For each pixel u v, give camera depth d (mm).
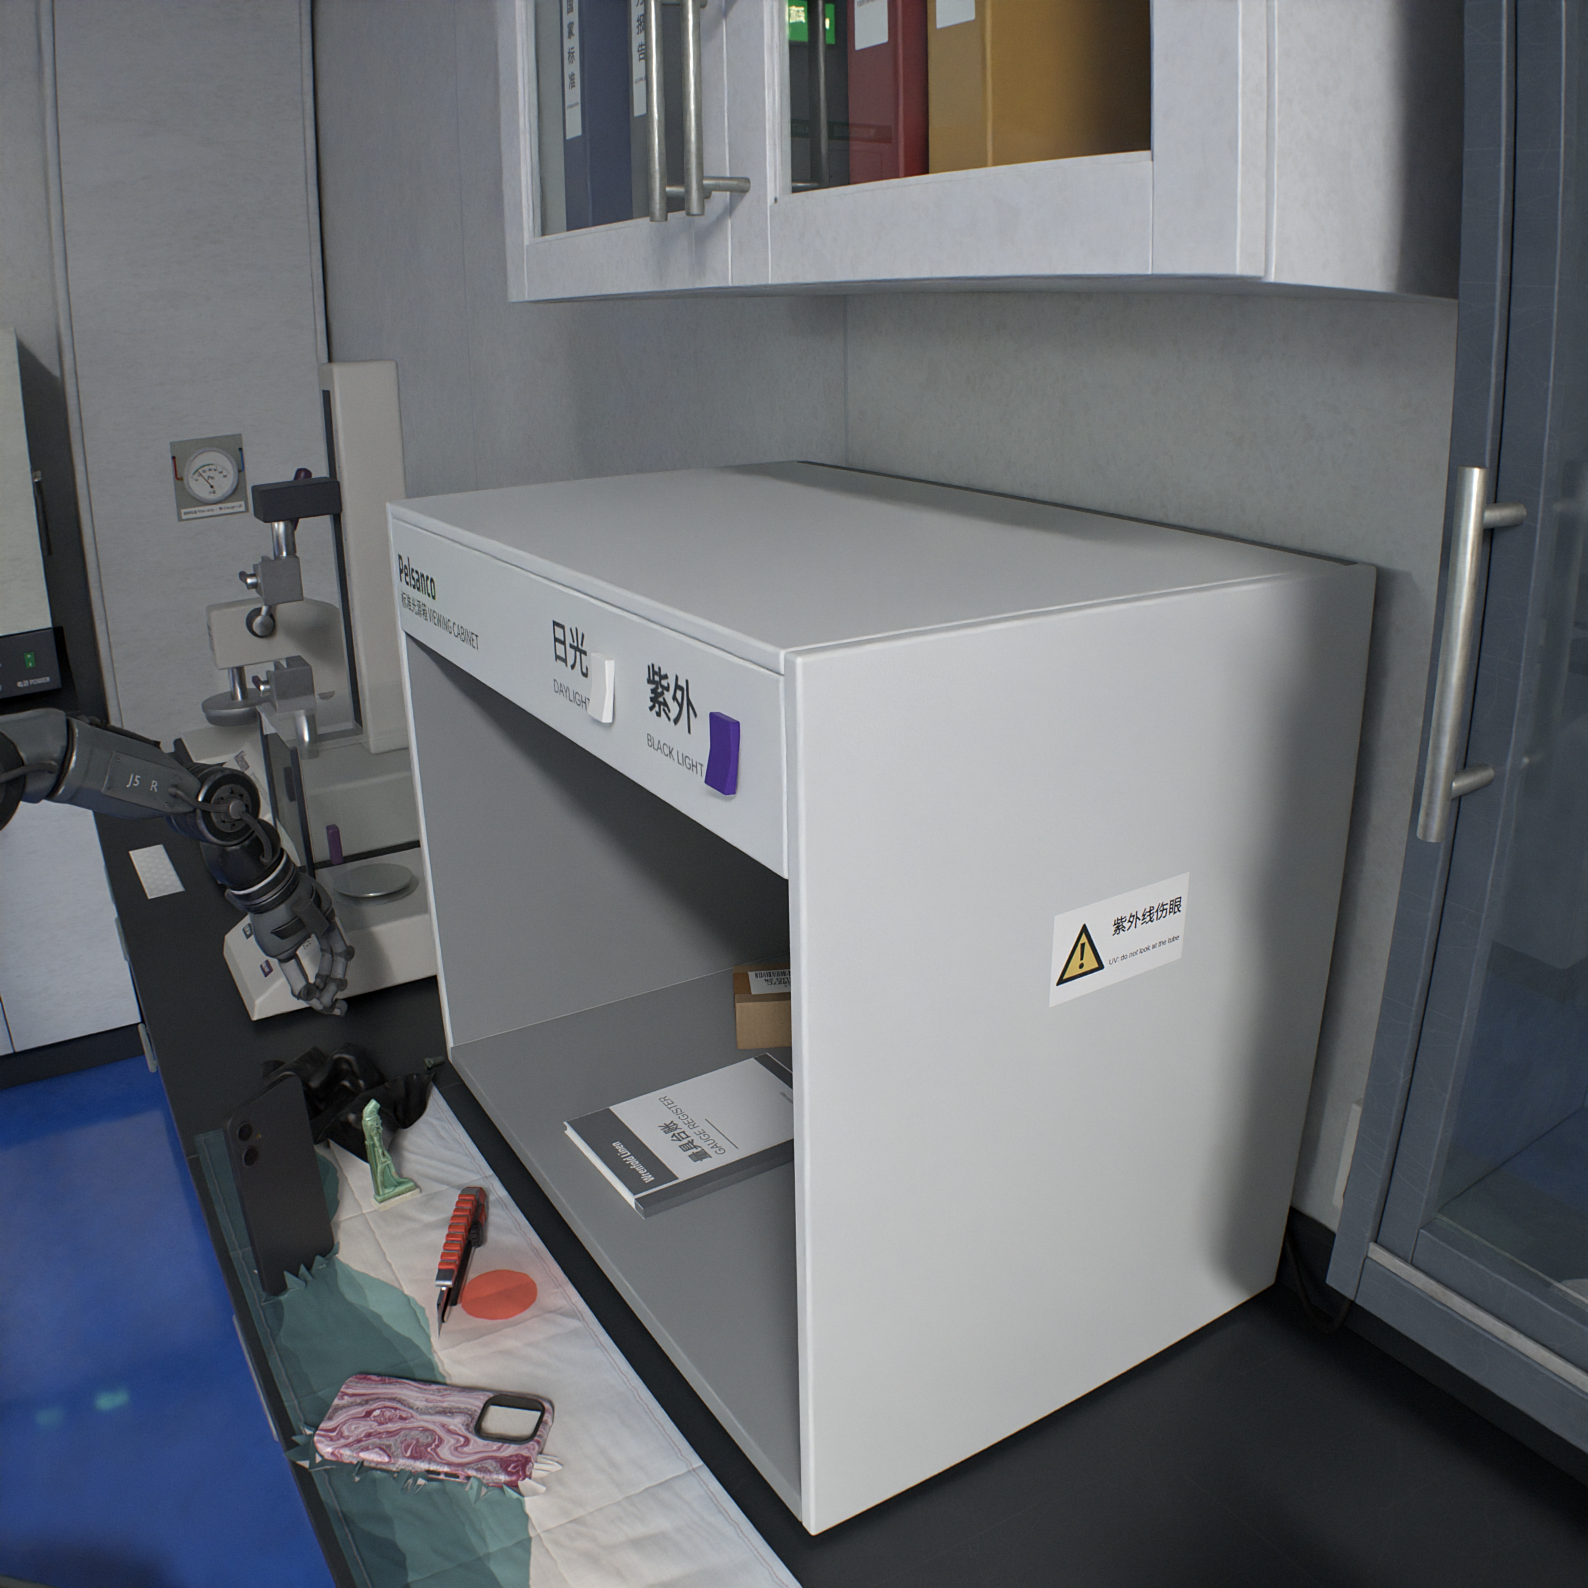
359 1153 1164
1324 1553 745
